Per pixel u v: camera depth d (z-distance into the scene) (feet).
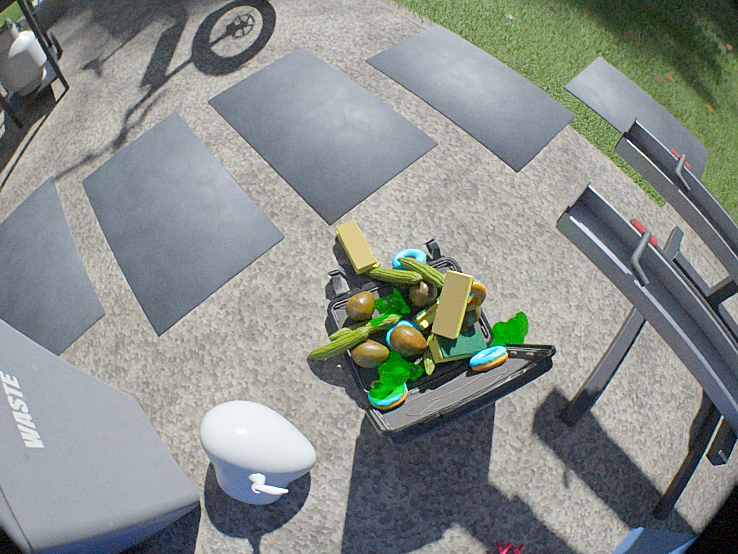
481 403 2.373
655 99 5.198
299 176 4.374
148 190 4.356
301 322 3.654
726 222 2.239
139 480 2.008
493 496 2.865
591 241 2.141
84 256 3.988
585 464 2.910
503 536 2.670
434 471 3.012
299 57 5.358
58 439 1.462
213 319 3.668
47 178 4.570
